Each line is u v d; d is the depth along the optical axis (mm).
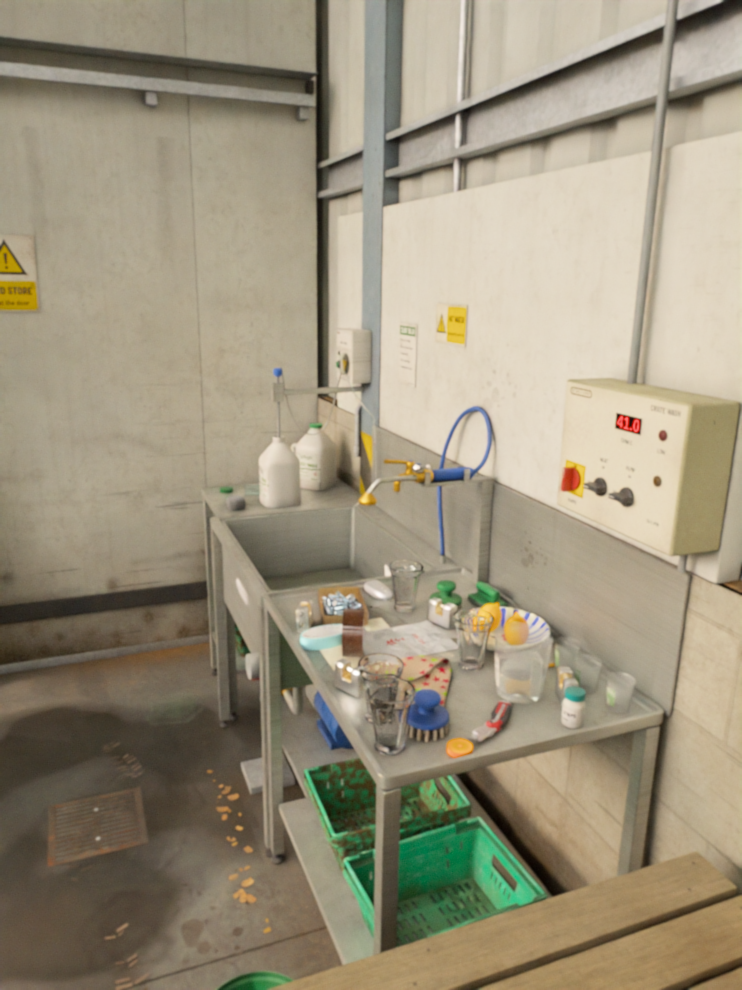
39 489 3323
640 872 1384
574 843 1966
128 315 3269
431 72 2443
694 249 1421
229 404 3529
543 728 1543
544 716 1586
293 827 2207
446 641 1901
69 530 3415
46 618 3480
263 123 3265
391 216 2683
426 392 2545
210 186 3254
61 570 3448
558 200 1790
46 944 2071
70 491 3372
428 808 2279
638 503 1450
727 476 1382
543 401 1919
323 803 2231
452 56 2329
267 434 3634
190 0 3046
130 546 3534
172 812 2590
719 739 1472
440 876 1980
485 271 2124
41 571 3417
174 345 3371
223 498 3121
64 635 3531
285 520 2930
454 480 2120
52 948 2059
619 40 1563
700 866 1401
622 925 1269
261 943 2085
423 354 2541
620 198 1594
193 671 3521
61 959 2027
